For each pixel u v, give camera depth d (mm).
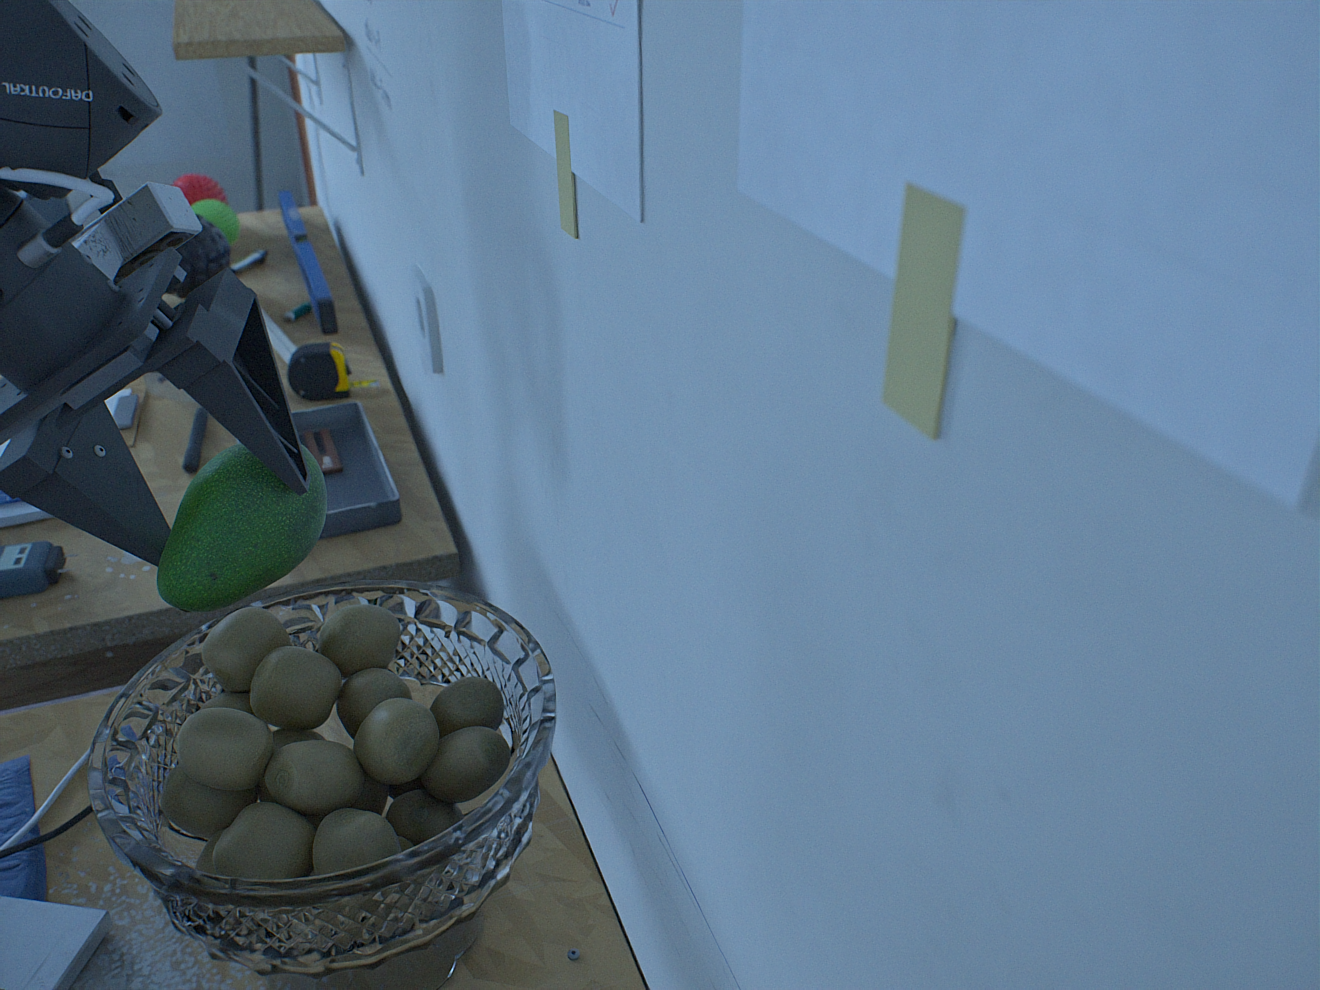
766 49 303
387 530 1077
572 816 787
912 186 248
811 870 386
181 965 680
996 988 281
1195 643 194
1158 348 188
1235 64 164
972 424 246
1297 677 175
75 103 420
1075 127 197
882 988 347
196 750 564
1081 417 212
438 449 1172
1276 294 164
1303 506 168
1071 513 220
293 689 623
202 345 460
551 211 556
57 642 943
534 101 542
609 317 494
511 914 714
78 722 868
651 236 423
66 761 831
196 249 1549
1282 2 155
